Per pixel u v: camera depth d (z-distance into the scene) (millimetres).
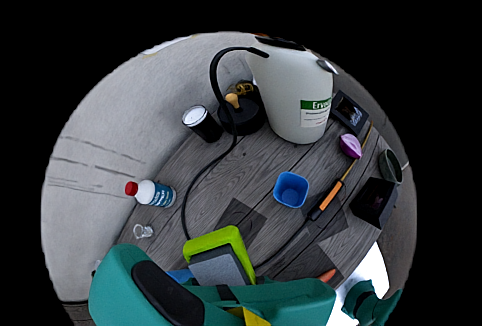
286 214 393
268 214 407
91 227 454
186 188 489
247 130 423
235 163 441
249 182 426
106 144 306
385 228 856
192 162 488
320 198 365
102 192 413
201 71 307
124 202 539
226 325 51
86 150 251
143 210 549
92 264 571
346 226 336
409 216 625
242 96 378
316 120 253
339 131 339
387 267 791
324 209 341
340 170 345
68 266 383
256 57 131
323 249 356
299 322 91
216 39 157
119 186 465
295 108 229
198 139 487
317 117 241
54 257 251
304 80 138
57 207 232
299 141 360
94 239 504
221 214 447
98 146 284
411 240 551
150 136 417
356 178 326
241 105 386
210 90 407
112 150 340
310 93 169
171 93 330
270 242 402
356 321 393
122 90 197
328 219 355
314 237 366
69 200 286
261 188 416
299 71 122
